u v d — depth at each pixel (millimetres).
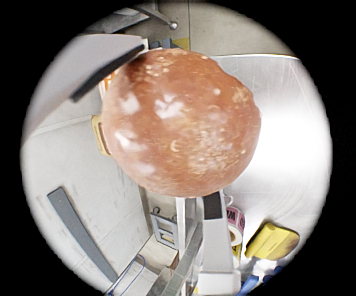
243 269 359
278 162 210
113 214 1428
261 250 288
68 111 886
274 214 247
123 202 1541
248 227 290
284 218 240
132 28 1039
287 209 231
